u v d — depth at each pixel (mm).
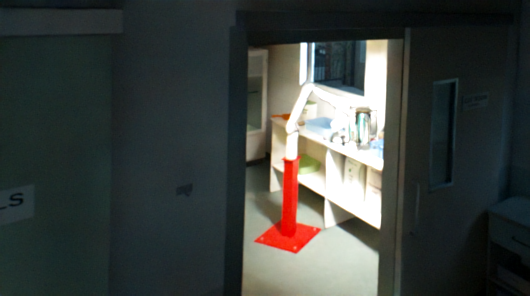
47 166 1440
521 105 3402
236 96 1882
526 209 3179
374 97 4593
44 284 1476
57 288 1500
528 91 3357
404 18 2422
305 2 2073
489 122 3127
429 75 2642
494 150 3204
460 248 3026
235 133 1896
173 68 1707
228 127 1873
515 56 3383
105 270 1583
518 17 3355
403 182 2580
